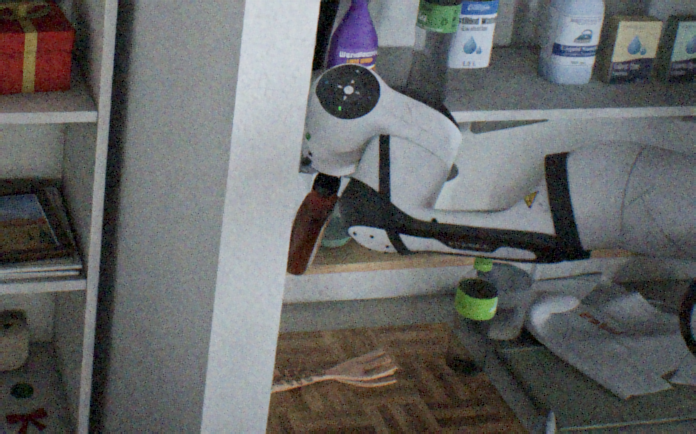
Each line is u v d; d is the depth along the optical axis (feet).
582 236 4.066
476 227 4.201
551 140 7.882
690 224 3.846
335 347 6.790
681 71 7.137
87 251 6.265
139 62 5.797
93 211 6.139
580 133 7.917
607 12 7.651
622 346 6.977
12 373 7.132
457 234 4.227
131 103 5.976
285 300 7.175
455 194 7.850
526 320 7.051
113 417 6.420
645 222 3.921
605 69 7.058
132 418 5.950
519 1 7.476
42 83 6.117
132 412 5.950
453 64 6.713
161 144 5.354
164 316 5.297
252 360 4.652
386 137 4.511
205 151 4.645
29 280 6.230
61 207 6.854
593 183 4.028
